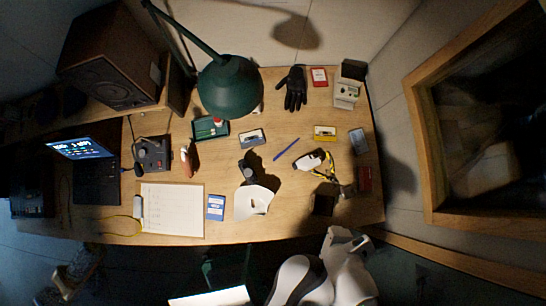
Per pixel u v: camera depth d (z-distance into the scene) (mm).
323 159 873
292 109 874
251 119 879
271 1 530
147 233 788
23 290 1229
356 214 850
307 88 912
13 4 212
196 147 851
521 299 212
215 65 319
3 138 584
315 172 852
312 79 912
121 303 1381
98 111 643
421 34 537
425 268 606
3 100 551
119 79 451
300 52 828
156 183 819
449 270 489
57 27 385
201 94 363
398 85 730
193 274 1096
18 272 1259
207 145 855
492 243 343
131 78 478
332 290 373
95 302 1352
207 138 855
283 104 895
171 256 1484
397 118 772
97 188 781
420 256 650
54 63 528
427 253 596
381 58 807
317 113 898
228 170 846
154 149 798
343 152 882
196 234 801
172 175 831
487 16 274
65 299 967
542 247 195
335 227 543
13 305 1145
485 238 369
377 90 890
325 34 711
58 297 976
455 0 355
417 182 680
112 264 1430
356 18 615
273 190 846
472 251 409
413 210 706
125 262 1445
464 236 447
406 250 747
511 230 284
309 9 580
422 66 562
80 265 1051
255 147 864
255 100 380
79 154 733
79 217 772
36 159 710
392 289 814
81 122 633
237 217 810
